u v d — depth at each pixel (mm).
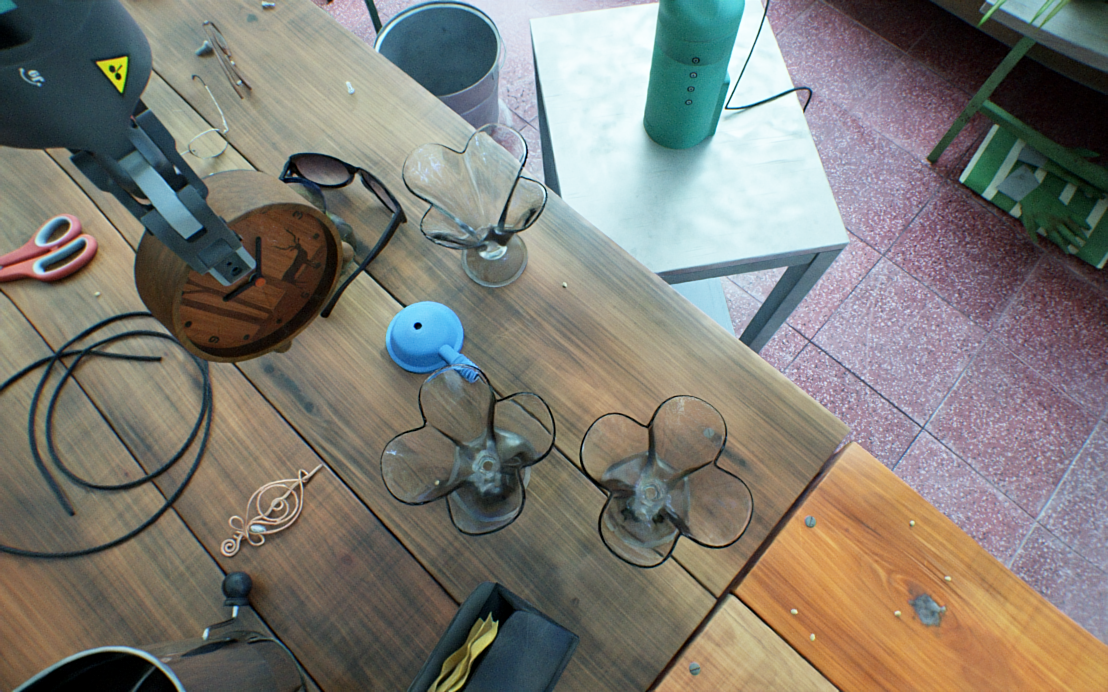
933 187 1536
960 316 1416
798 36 1709
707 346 605
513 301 625
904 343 1396
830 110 1619
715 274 788
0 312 629
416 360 586
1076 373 1365
